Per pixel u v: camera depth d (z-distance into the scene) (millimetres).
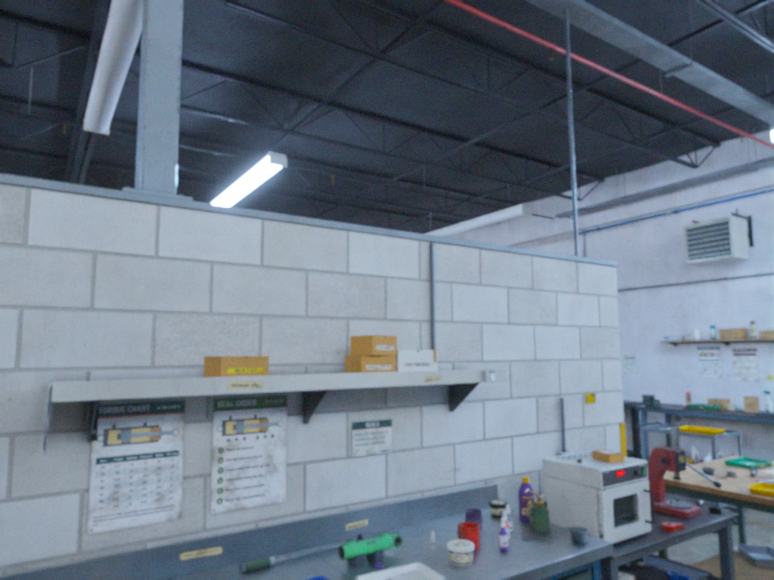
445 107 6239
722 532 2833
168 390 1707
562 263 3242
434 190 9476
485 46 5023
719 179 7395
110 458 1837
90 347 1839
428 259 2681
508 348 2928
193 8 4388
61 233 1823
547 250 9914
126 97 5950
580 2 3578
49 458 1747
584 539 2183
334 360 2344
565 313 3215
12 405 1707
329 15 4536
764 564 3538
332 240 2393
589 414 3250
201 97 5939
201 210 2092
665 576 2820
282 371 2209
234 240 2149
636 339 8364
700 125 6816
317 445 2264
